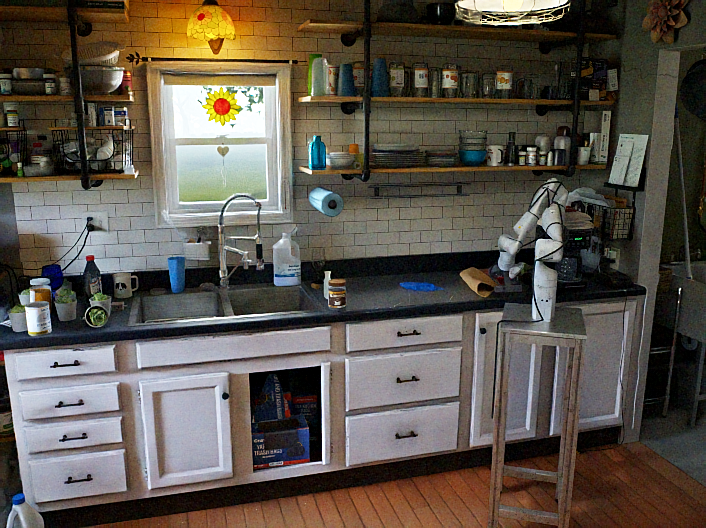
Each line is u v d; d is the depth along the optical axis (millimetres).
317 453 2996
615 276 3209
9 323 2581
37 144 2732
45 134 2847
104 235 3011
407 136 3322
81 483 2599
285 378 3396
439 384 2969
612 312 3166
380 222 3382
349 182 3288
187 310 3064
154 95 2928
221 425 2714
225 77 3021
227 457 2754
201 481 2746
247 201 3214
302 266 3291
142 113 2942
